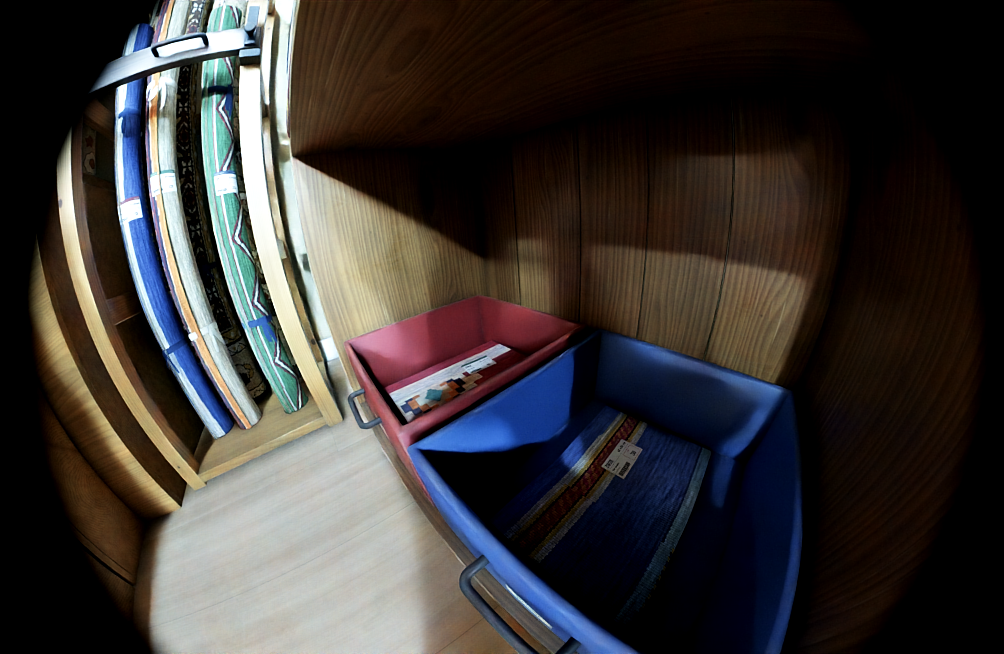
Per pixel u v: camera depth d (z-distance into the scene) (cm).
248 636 11.5
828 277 17.6
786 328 23.6
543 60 18.3
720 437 31.0
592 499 27.4
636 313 41.3
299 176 32.3
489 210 58.5
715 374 29.8
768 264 23.4
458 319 64.0
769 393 24.2
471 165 55.5
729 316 29.6
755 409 26.1
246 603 16.0
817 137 12.7
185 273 32.1
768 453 21.5
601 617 14.9
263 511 32.8
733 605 9.9
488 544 14.2
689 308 34.0
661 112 25.4
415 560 30.4
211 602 12.7
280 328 63.8
